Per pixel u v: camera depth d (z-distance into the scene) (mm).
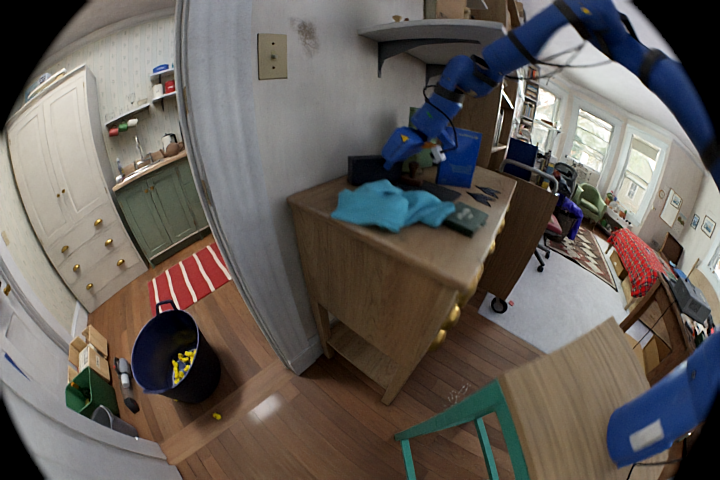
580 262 1703
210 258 1620
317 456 671
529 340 1070
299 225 533
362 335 614
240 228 441
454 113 361
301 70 348
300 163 498
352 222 391
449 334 1158
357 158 492
